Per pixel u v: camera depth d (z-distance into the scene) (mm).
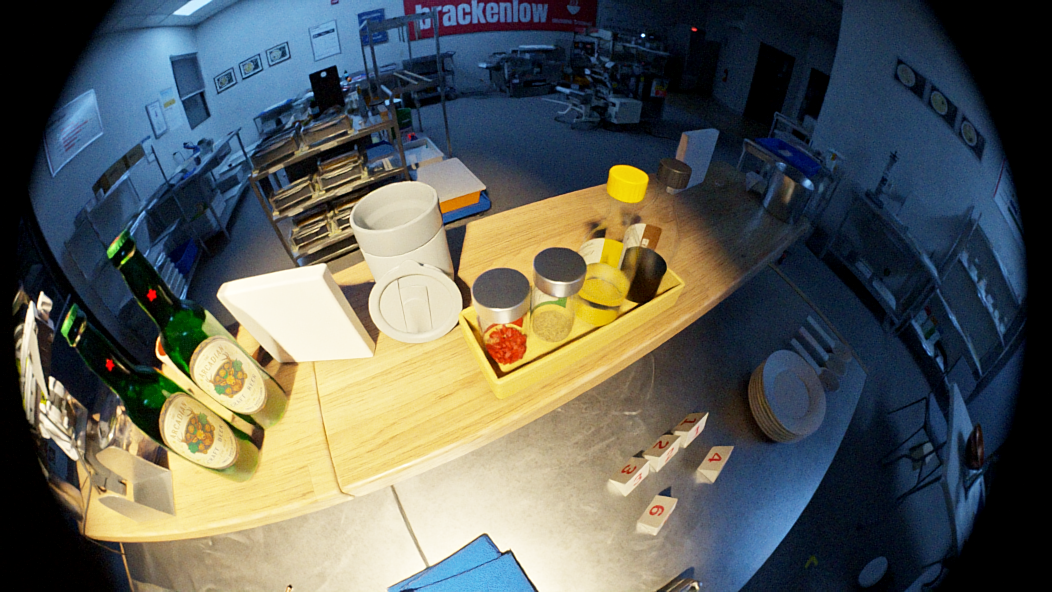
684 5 4898
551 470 349
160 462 160
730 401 394
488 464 354
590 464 352
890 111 903
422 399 257
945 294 851
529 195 2394
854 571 456
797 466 307
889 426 946
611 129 3551
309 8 2476
